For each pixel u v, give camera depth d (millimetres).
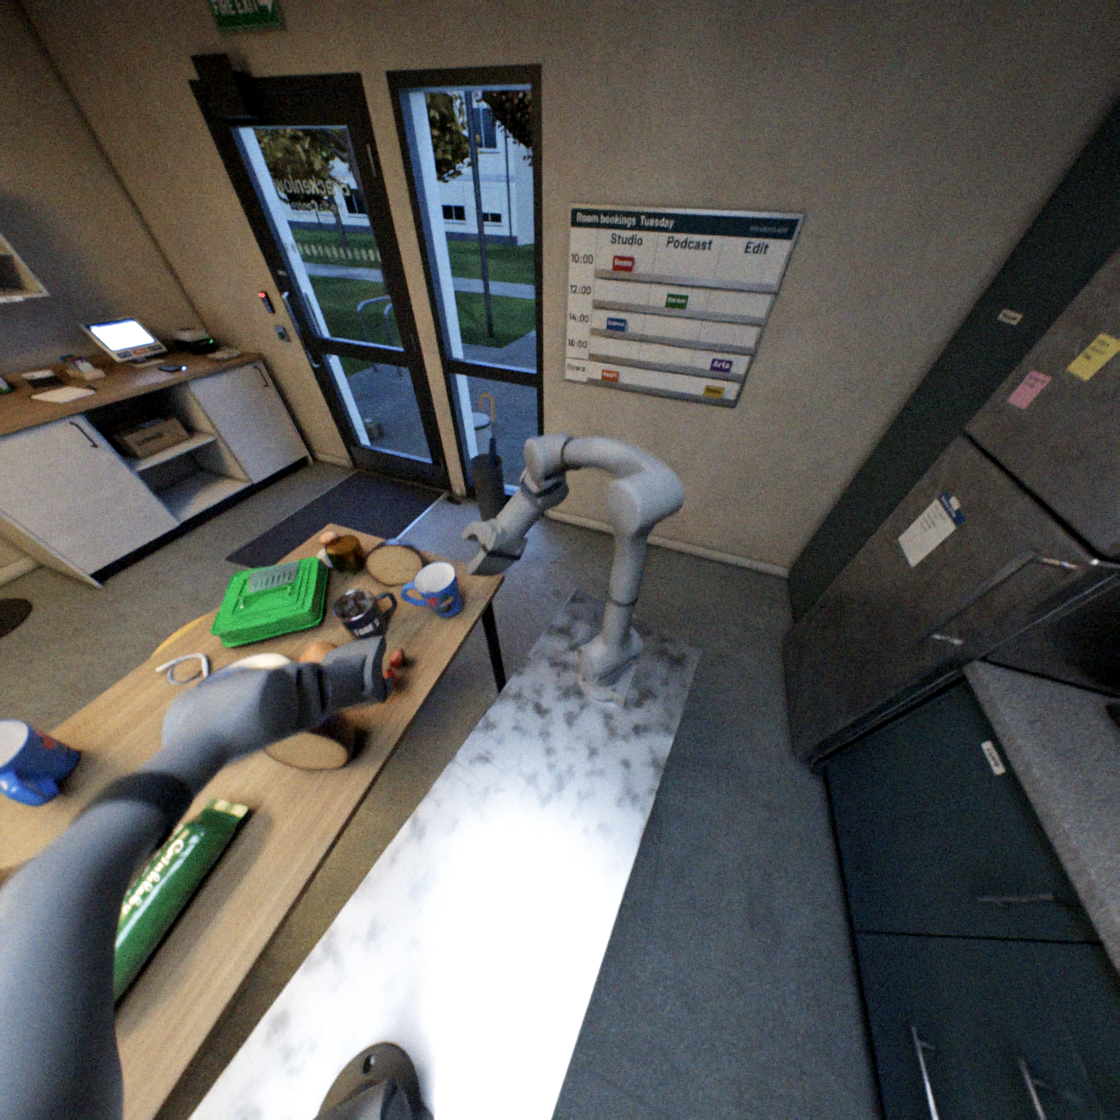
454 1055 399
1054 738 771
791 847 1324
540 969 447
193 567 2207
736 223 1361
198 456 2682
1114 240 879
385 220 1769
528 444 564
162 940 458
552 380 2008
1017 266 1146
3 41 1680
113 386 1985
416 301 1975
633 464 424
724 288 1496
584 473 2340
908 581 1139
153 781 212
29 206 1846
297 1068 390
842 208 1258
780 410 1728
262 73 1554
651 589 2217
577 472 2353
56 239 1945
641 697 705
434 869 511
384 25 1341
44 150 1846
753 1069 974
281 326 2387
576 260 1604
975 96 1040
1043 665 859
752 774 1495
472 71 1343
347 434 2858
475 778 594
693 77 1184
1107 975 588
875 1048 931
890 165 1166
